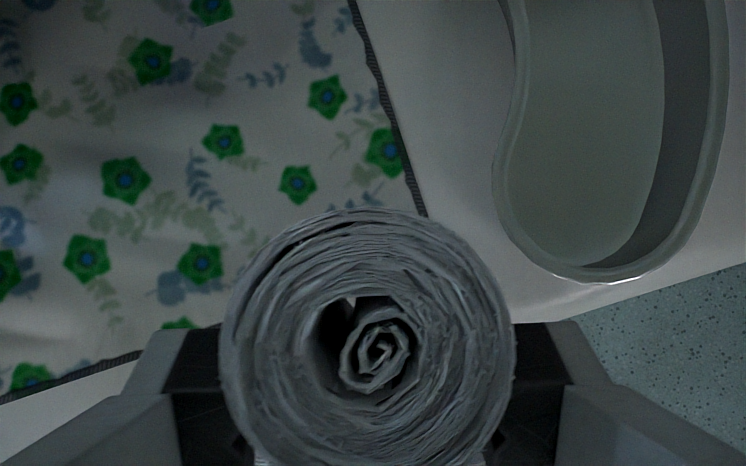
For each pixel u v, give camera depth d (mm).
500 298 73
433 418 73
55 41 252
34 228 246
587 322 1112
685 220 212
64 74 251
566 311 247
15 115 250
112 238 245
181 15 253
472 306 72
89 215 246
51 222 246
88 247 245
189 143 248
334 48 251
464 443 73
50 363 241
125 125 249
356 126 248
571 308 246
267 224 245
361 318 78
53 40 252
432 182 247
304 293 72
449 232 72
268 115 249
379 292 73
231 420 85
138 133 249
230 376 72
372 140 248
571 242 241
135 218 246
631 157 244
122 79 251
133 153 248
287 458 73
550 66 248
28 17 253
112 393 241
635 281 245
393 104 250
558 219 242
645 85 247
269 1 253
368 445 73
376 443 73
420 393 73
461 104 250
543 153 245
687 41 232
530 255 210
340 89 250
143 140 249
